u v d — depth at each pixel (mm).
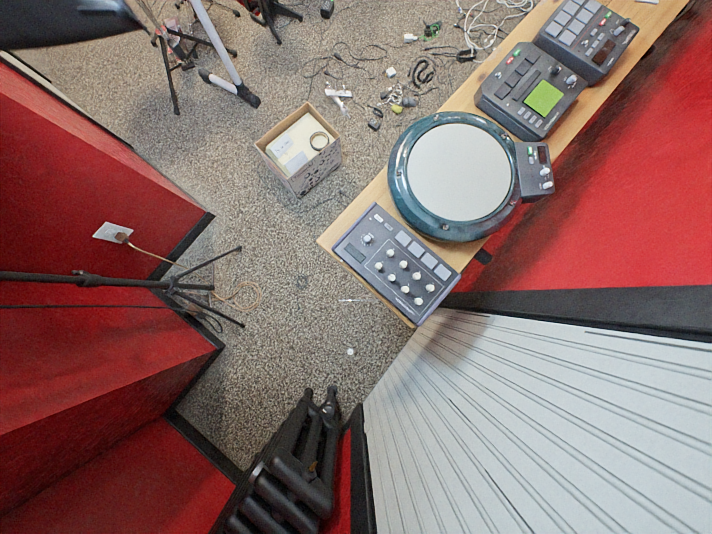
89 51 1512
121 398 747
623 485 282
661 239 443
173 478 977
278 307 1305
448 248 638
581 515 294
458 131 613
